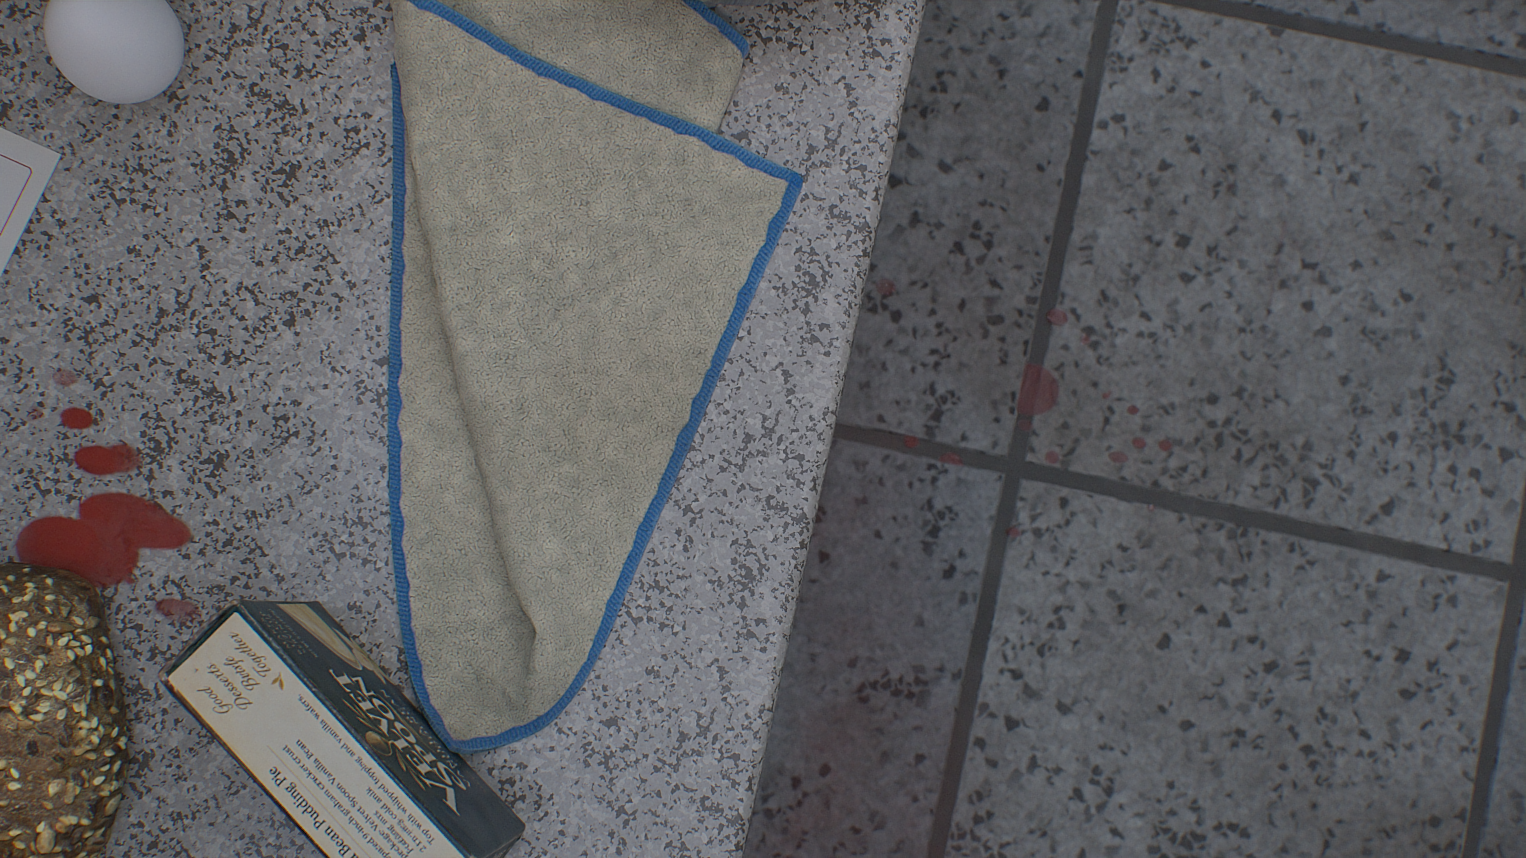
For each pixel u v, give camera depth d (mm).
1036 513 1461
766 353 666
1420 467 1464
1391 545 1460
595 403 653
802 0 680
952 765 1441
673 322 661
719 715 652
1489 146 1491
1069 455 1466
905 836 1432
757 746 652
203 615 656
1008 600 1454
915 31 681
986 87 1497
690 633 655
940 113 1495
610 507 655
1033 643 1450
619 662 654
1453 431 1467
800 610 1451
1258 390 1471
